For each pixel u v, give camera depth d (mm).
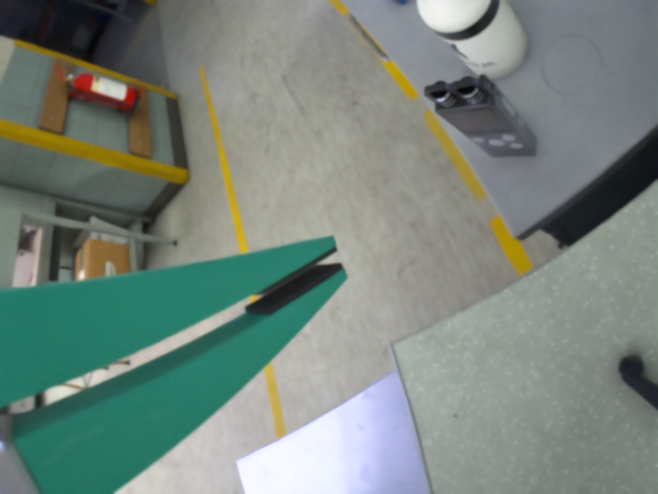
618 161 157
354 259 1134
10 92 2011
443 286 841
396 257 999
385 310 976
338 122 1352
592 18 178
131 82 2588
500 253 727
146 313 81
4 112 1901
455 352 188
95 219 2437
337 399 1006
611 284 117
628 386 89
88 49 7512
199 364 82
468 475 144
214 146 2132
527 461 119
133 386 77
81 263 1977
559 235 297
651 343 87
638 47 145
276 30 1861
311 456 367
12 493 55
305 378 1145
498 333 168
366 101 1251
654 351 84
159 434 73
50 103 2075
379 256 1053
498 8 197
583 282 132
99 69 2545
